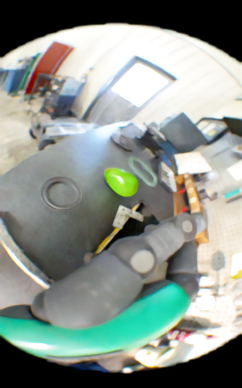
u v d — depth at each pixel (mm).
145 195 385
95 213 240
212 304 109
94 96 1540
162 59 557
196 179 474
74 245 182
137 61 774
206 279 251
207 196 372
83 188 251
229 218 357
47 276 114
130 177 259
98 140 383
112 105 1781
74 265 163
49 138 984
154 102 1410
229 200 403
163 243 56
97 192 270
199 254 379
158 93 1314
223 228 358
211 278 251
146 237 59
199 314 151
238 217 315
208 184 586
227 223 353
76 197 225
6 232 107
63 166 244
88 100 1634
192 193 450
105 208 262
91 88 1399
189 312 187
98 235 219
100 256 51
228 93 582
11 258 106
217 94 745
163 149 979
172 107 1372
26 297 83
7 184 149
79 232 200
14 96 1088
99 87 1365
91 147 338
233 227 315
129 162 424
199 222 72
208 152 758
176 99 1214
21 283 93
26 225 147
